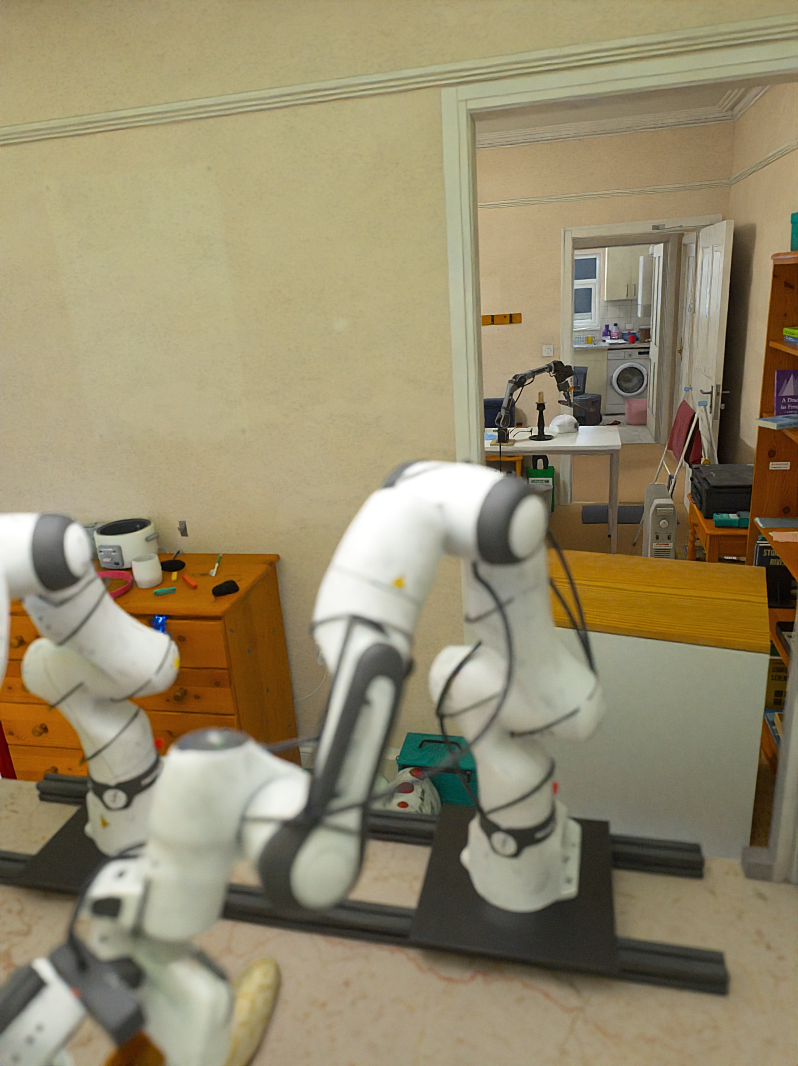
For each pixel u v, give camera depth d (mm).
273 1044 961
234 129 2109
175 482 2537
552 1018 969
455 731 2611
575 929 1045
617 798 2330
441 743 2499
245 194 2162
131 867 718
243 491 2488
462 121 1958
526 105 1923
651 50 1809
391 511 754
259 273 2230
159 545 2638
